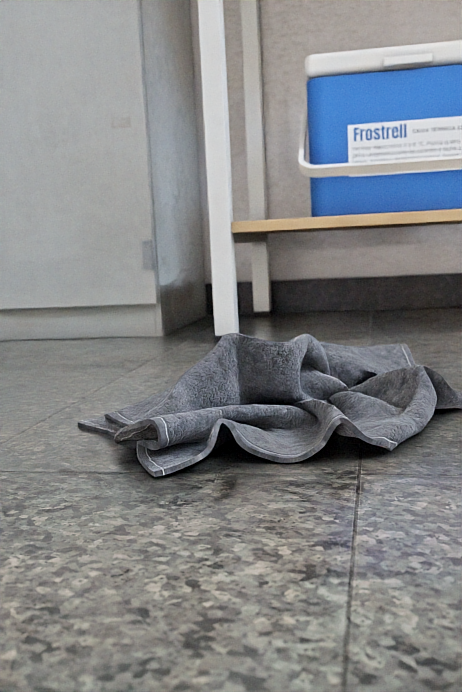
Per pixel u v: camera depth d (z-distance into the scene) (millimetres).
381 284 1716
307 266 1753
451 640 316
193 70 1739
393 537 425
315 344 729
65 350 1293
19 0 1365
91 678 301
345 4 1660
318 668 300
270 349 679
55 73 1372
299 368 688
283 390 684
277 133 1724
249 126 1647
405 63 1264
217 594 367
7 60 1385
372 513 463
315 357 731
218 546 425
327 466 563
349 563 394
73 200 1398
